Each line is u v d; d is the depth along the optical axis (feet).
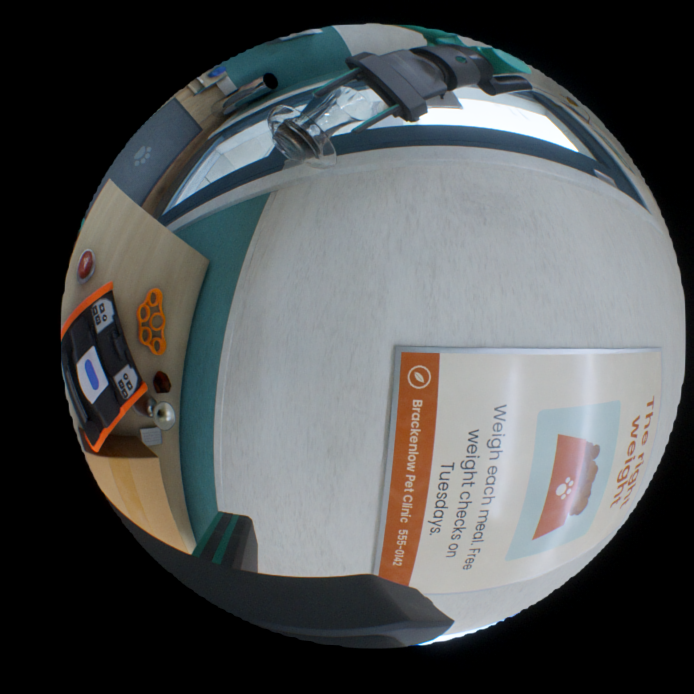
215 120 3.073
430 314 1.042
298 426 1.042
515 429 0.813
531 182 1.103
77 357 0.282
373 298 1.120
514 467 0.770
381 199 1.274
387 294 1.109
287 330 1.180
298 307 1.199
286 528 0.913
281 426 1.060
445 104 1.569
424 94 0.535
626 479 0.505
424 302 1.061
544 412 0.797
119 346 0.550
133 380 0.638
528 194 1.086
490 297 1.000
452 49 0.305
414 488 0.842
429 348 0.979
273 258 1.335
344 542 0.845
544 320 0.915
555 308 0.912
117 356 0.557
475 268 1.048
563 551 0.509
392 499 0.847
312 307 1.180
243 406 1.133
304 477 0.973
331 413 1.026
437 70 0.432
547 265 0.967
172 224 1.922
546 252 0.983
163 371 1.088
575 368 0.801
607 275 0.860
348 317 1.123
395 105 0.586
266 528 0.928
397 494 0.849
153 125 1.246
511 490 0.743
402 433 0.915
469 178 1.195
